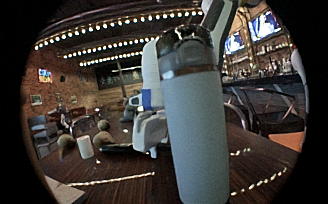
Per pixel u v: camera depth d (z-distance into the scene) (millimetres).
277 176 195
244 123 514
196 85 135
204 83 136
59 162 422
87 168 361
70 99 8725
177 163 167
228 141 384
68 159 443
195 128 141
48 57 6841
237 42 5323
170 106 154
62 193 226
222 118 150
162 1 4391
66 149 562
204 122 140
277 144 298
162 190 235
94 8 4150
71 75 9259
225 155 155
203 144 142
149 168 319
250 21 4625
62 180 302
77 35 7174
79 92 10098
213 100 141
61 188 244
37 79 5834
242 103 2067
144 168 323
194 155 146
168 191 230
